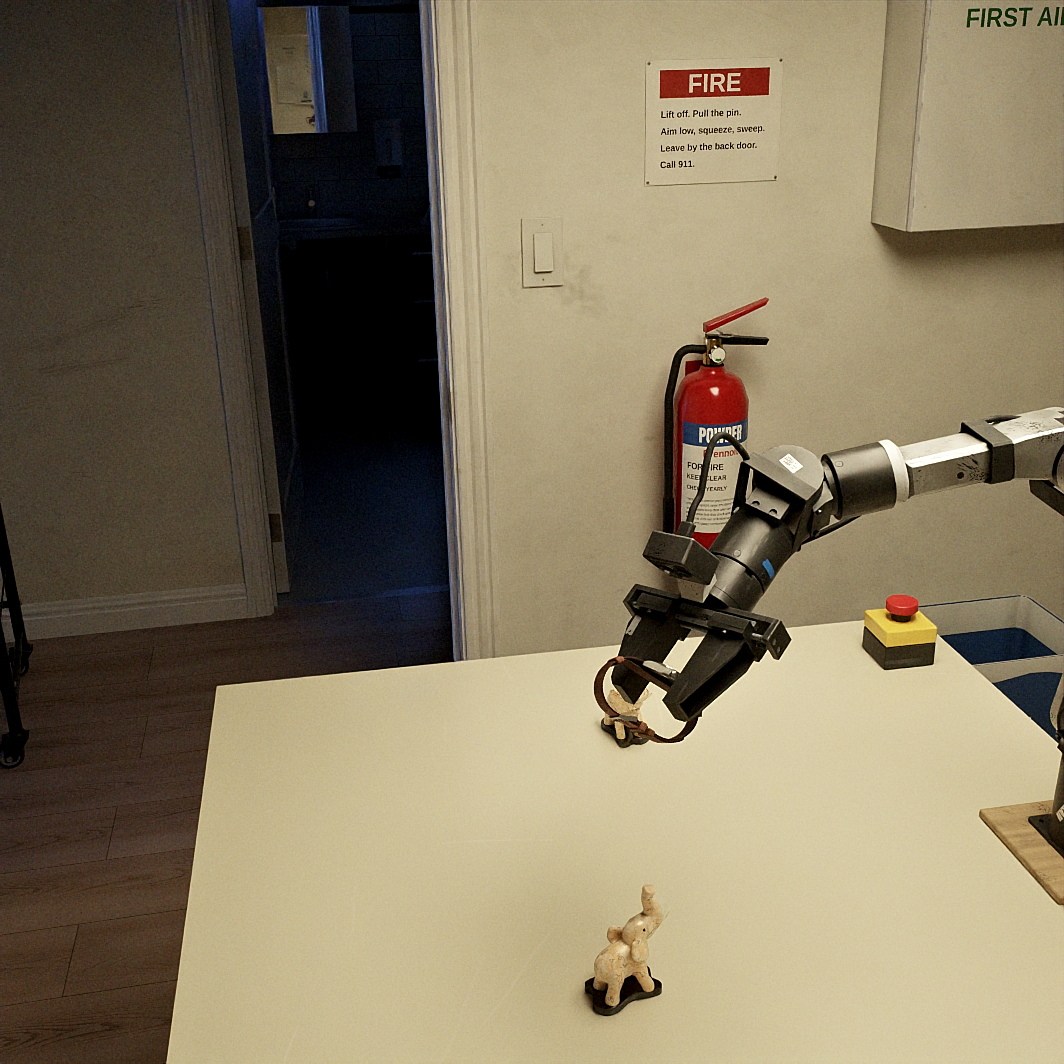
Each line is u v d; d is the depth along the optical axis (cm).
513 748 140.2
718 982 104.3
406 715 147.7
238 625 352.6
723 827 125.1
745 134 209.2
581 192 207.6
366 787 133.4
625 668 97.5
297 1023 101.0
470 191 202.5
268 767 137.6
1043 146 204.9
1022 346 234.3
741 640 93.7
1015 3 195.4
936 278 225.9
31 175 305.7
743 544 98.8
